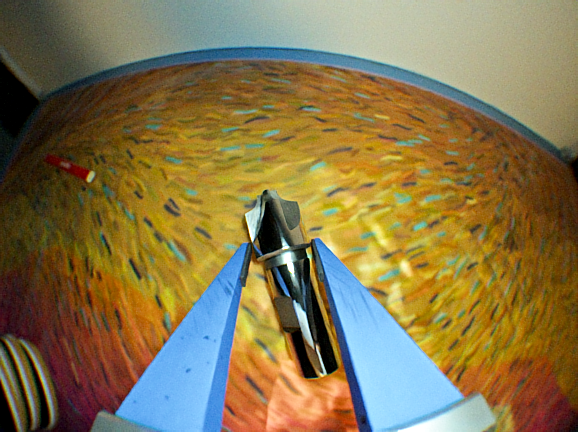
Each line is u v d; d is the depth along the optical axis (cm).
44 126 19.8
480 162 15.8
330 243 13.3
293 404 9.8
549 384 7.0
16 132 57.7
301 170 15.1
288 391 10.1
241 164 15.3
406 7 13.0
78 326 10.6
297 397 10.0
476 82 17.7
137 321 11.3
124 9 13.8
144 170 15.3
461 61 16.2
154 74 20.5
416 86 19.2
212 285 8.4
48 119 20.3
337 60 20.4
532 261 12.2
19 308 10.1
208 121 16.9
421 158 15.6
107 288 12.0
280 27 18.6
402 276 12.5
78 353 9.8
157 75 20.4
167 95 18.6
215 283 8.5
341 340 6.2
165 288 12.2
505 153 16.5
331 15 16.3
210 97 18.1
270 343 11.2
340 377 10.4
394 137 16.3
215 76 19.3
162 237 13.4
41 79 20.2
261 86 18.4
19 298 10.5
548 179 15.7
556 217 13.8
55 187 15.1
